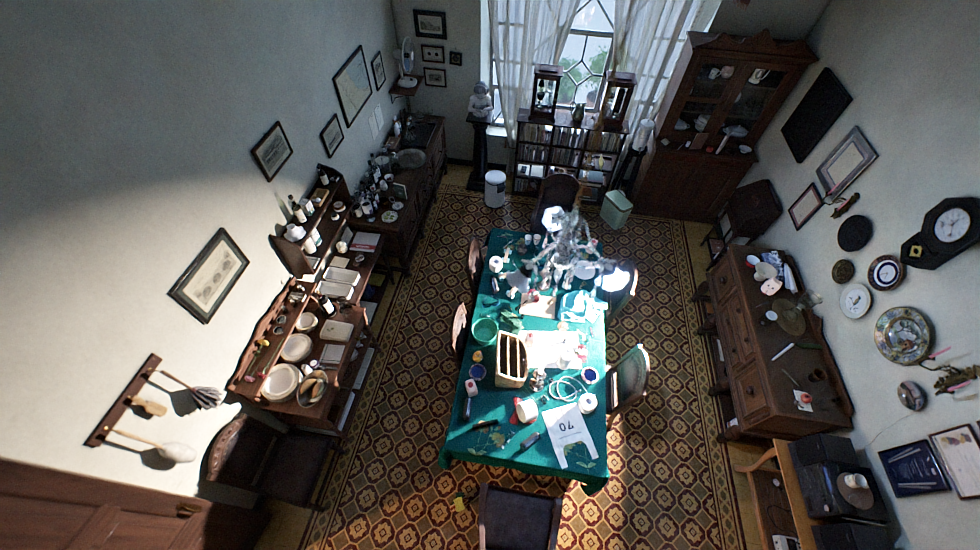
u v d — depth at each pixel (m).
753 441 3.306
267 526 2.947
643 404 3.575
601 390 2.890
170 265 1.952
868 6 3.030
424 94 4.832
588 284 3.473
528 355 2.922
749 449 3.362
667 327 4.069
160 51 1.749
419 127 4.625
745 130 4.290
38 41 1.330
